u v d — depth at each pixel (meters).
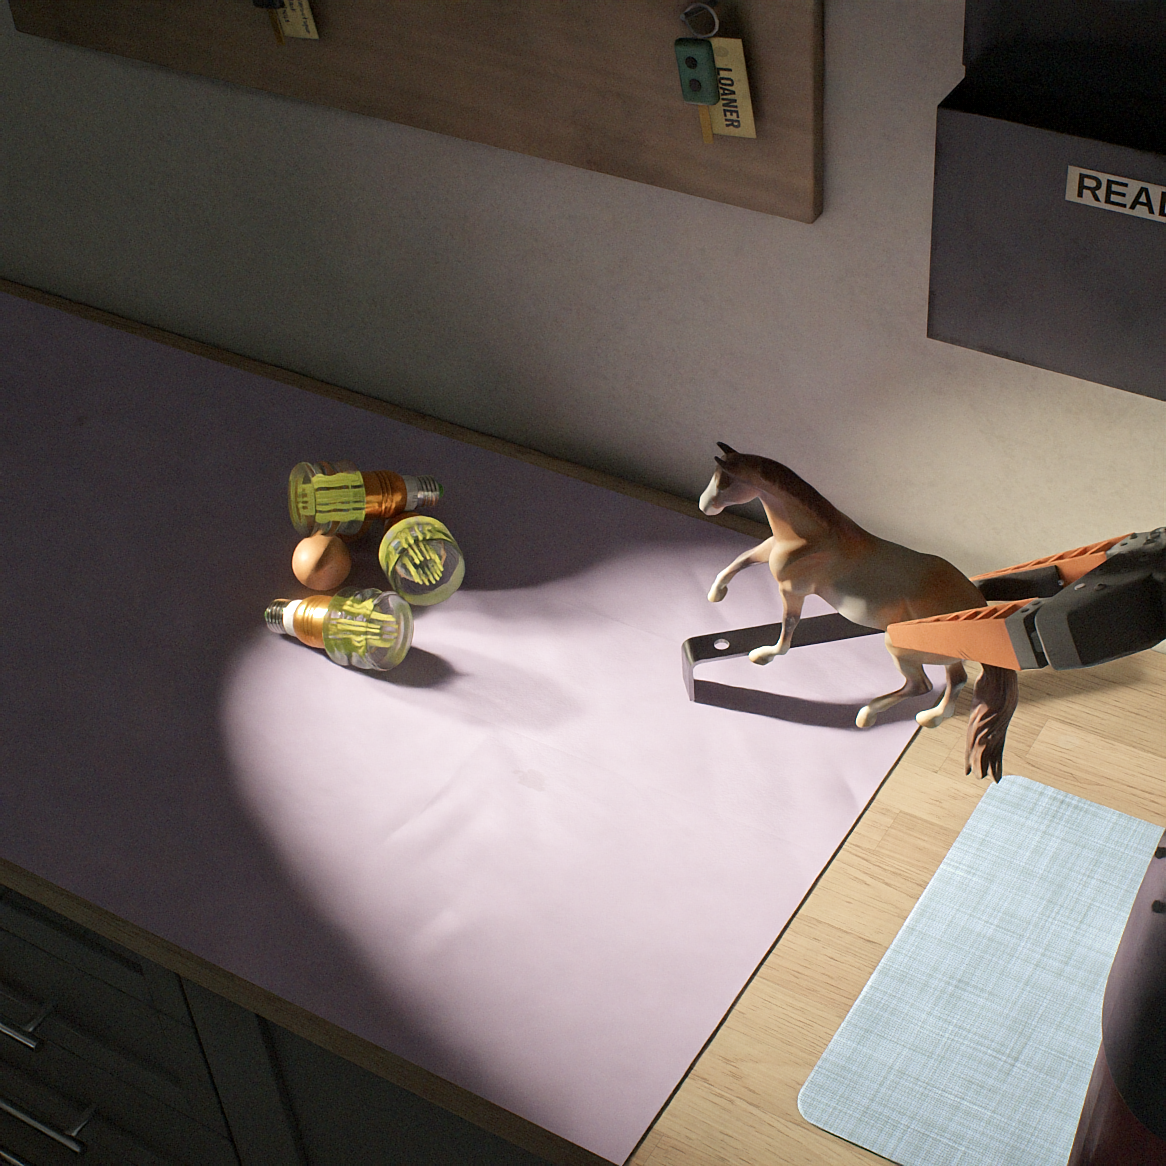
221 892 1.326
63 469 1.696
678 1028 1.218
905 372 1.415
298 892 1.321
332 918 1.303
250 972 1.273
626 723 1.420
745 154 1.353
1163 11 1.075
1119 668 1.428
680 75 1.308
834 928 1.269
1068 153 1.119
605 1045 1.212
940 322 1.237
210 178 1.693
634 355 1.549
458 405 1.697
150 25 1.592
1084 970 1.228
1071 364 1.204
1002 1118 1.153
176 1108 1.588
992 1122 1.152
